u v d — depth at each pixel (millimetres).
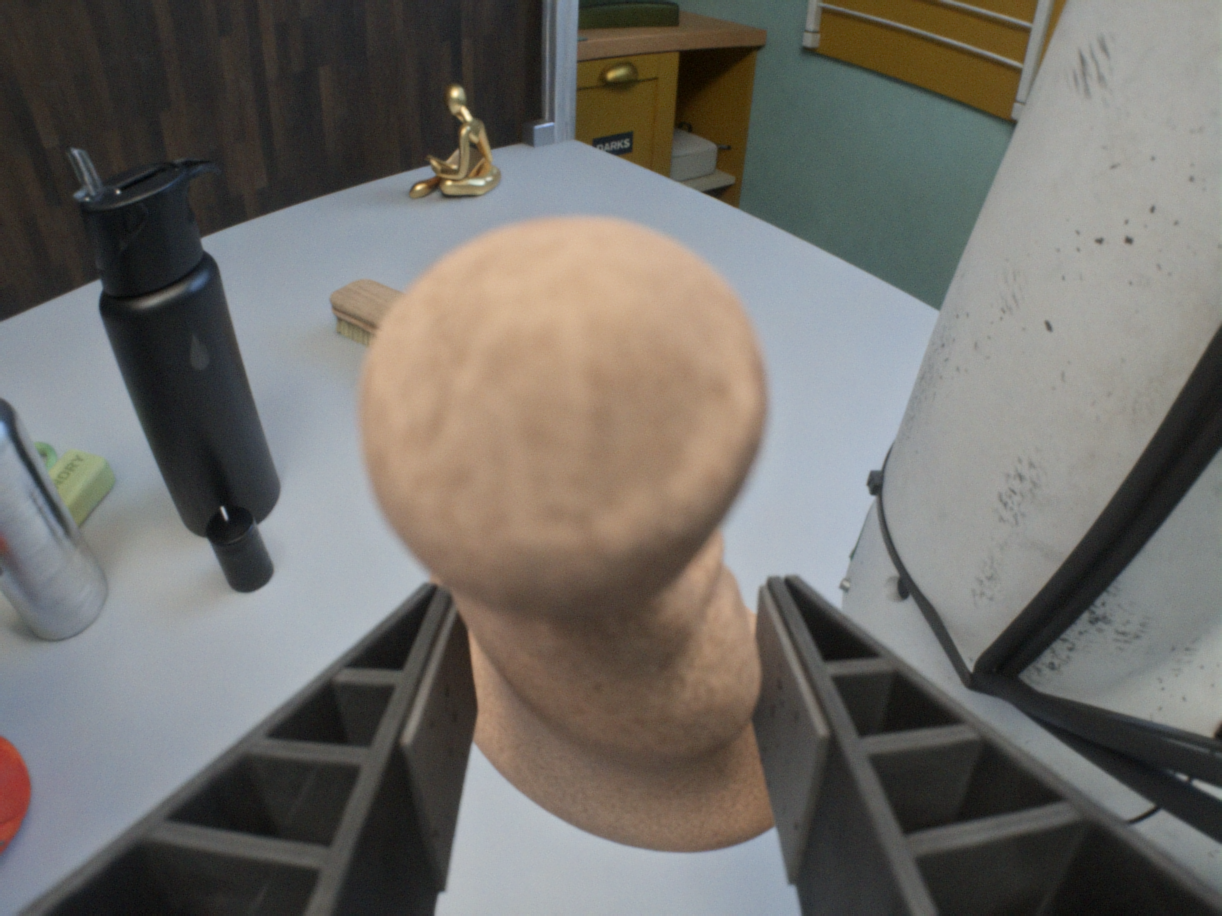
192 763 370
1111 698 172
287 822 61
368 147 981
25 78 626
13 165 661
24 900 296
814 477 573
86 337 706
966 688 195
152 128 755
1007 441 156
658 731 58
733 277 813
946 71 1244
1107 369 128
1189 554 133
